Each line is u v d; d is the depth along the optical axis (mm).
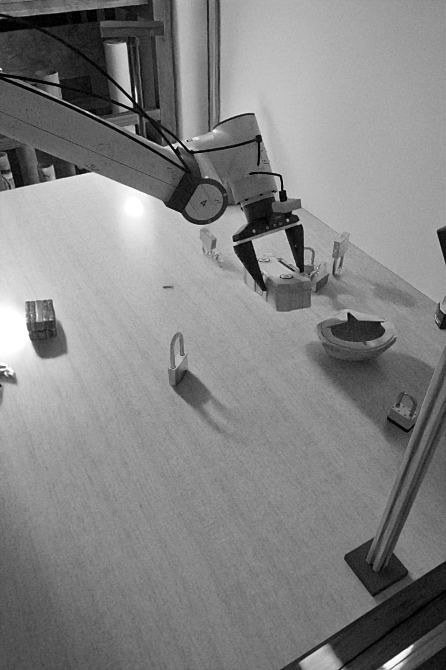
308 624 671
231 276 1244
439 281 1142
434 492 814
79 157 770
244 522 775
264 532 764
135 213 1469
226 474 837
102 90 2589
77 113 751
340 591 702
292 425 911
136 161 792
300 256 1007
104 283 1220
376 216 1248
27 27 2941
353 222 1326
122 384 982
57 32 2368
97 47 2481
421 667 1440
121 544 749
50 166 2254
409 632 1506
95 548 745
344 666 1451
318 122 1323
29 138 739
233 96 1629
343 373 1006
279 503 799
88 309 1148
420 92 1034
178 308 1152
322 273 1205
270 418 922
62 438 888
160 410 935
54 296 1182
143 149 796
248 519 779
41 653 645
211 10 1549
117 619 674
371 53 1109
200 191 836
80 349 1053
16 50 2322
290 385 982
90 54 2481
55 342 1068
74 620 673
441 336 1087
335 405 945
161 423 913
